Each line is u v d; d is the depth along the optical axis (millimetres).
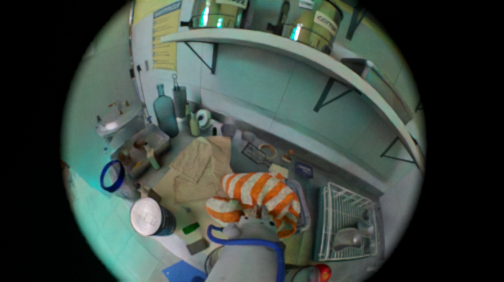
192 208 292
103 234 352
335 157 457
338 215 332
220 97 520
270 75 374
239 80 433
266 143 557
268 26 150
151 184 301
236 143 517
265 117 498
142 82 674
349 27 130
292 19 123
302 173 451
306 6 87
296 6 98
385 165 311
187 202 299
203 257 201
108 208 584
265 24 251
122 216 628
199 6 126
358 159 395
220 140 507
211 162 420
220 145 489
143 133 402
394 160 262
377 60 139
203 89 525
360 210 346
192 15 150
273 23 240
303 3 85
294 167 484
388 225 213
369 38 110
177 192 310
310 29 119
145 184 293
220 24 165
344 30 150
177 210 274
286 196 247
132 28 318
